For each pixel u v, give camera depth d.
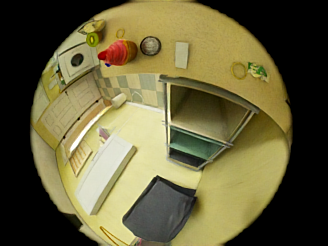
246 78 0.069
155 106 1.523
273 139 0.089
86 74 1.378
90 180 0.630
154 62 0.132
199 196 0.529
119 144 0.961
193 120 0.479
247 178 0.168
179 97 0.506
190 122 0.471
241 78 0.074
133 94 1.533
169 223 0.287
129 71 0.170
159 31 0.074
